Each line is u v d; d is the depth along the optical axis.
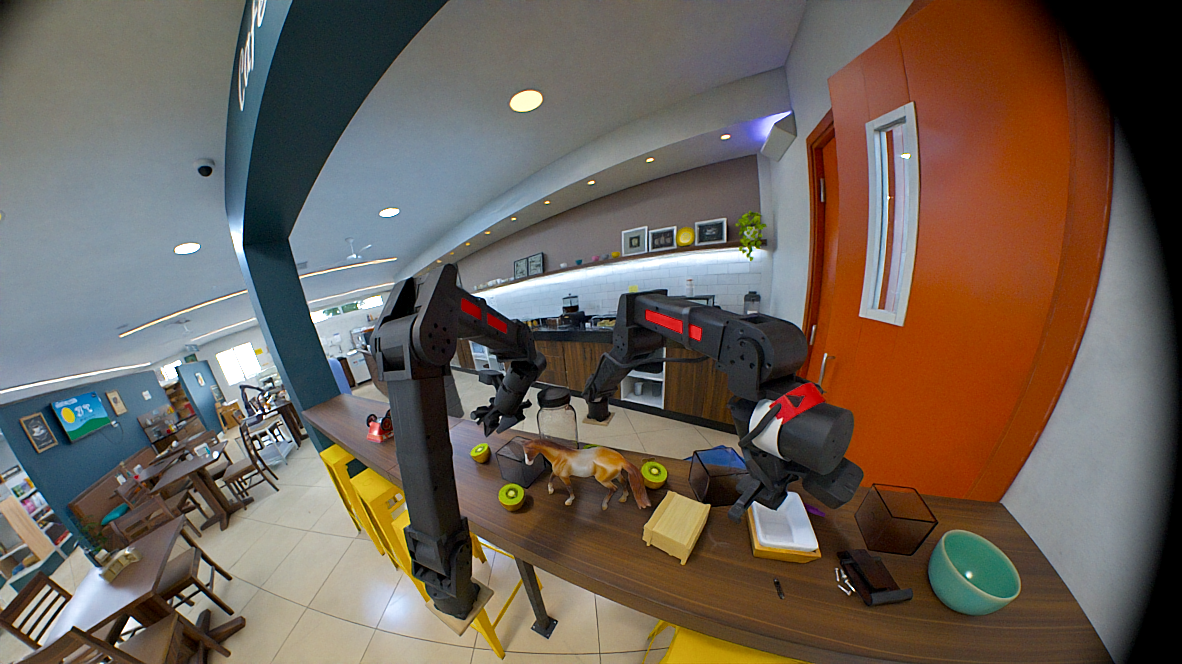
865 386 0.532
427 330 0.240
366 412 1.238
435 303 0.248
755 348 0.197
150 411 2.783
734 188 1.657
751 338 0.207
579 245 3.091
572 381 3.345
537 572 1.348
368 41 0.345
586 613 1.086
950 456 0.264
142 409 2.601
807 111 0.671
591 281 3.197
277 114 0.445
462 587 0.289
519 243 3.816
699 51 0.756
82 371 1.959
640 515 0.428
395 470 0.704
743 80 0.883
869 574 0.187
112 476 1.618
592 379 0.642
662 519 0.367
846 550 0.232
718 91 1.017
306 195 0.941
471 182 2.327
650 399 2.716
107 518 1.305
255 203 0.807
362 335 5.277
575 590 1.209
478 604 0.325
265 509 2.177
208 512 2.182
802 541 0.262
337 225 2.403
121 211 0.626
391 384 0.264
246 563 1.512
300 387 1.517
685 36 0.677
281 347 1.390
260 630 1.029
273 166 0.650
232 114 0.552
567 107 1.325
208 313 3.290
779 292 1.601
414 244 4.160
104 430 1.714
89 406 1.494
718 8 0.479
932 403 0.316
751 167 1.479
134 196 0.620
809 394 0.173
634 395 2.880
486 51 0.797
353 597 1.287
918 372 0.352
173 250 1.276
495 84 1.041
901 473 0.400
